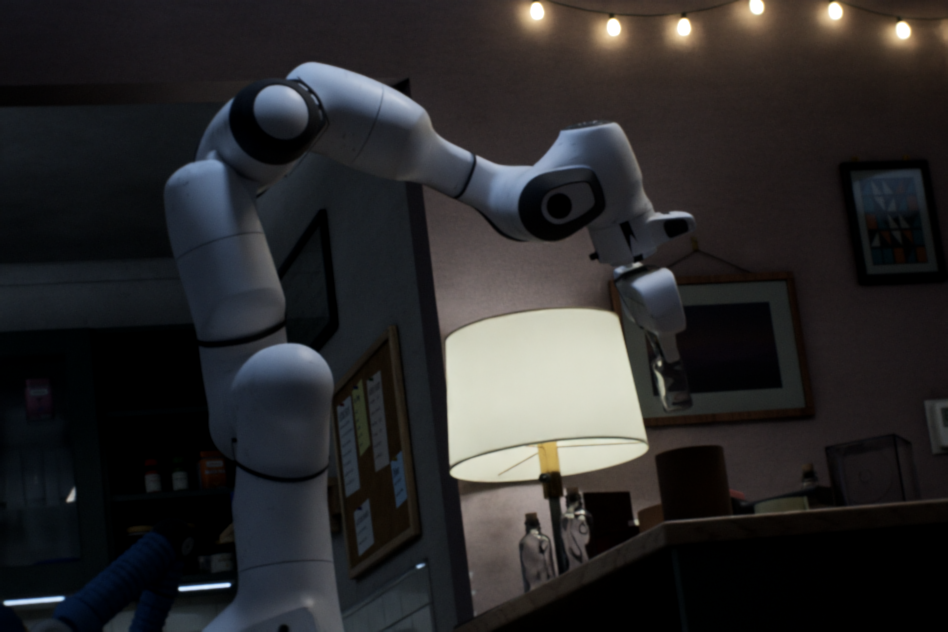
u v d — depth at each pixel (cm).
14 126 546.8
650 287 286.7
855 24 490.7
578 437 407.2
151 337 643.3
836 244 475.4
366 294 500.4
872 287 475.1
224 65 449.0
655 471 451.3
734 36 481.8
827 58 486.6
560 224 286.4
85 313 665.1
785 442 460.5
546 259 456.8
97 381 628.9
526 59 467.2
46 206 610.1
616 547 239.9
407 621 477.5
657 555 232.5
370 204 493.4
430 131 284.5
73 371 625.8
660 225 291.6
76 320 663.8
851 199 477.4
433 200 453.5
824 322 469.9
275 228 587.0
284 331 272.4
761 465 457.8
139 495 625.0
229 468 652.2
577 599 262.1
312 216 546.5
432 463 456.3
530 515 278.0
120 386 660.2
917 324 475.7
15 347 623.2
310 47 455.0
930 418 470.3
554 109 466.0
